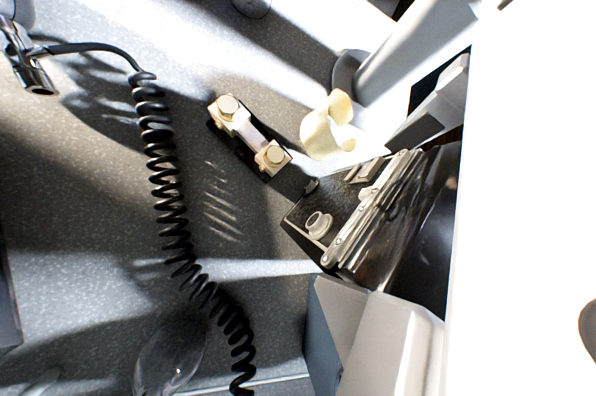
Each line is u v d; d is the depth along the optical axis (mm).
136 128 140
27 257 116
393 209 64
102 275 129
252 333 151
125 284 134
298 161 188
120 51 122
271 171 144
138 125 141
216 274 156
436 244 50
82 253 126
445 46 127
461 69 63
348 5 222
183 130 152
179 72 153
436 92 73
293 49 192
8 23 105
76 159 127
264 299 169
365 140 222
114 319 130
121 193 135
